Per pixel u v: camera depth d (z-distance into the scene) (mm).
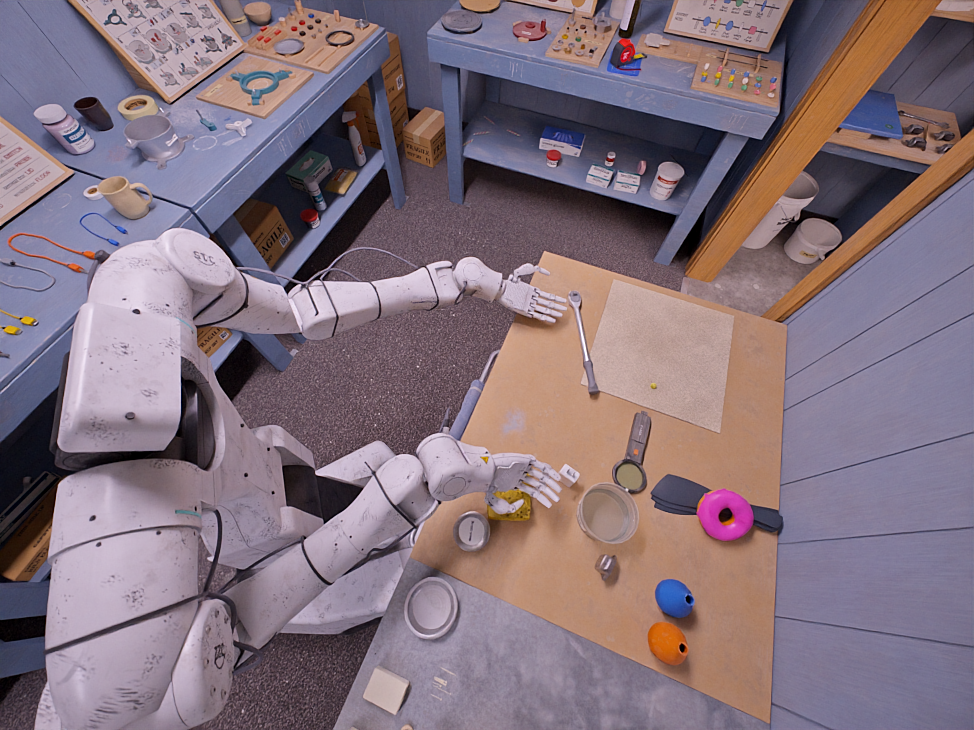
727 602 763
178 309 462
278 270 1838
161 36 1406
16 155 1157
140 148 1262
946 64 1727
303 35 1663
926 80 1787
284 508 640
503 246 2369
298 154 2312
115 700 289
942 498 545
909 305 711
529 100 2493
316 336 783
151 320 359
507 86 2473
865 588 604
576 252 2358
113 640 293
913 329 685
